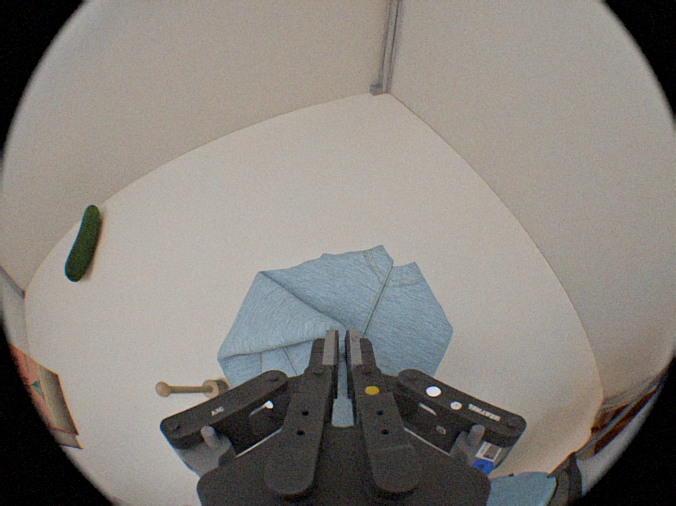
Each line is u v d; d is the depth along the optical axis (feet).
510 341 0.812
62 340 0.638
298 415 0.221
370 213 1.080
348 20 1.060
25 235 0.544
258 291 0.736
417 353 0.760
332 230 1.035
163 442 0.560
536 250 1.013
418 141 1.329
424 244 1.015
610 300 0.625
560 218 0.840
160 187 1.145
